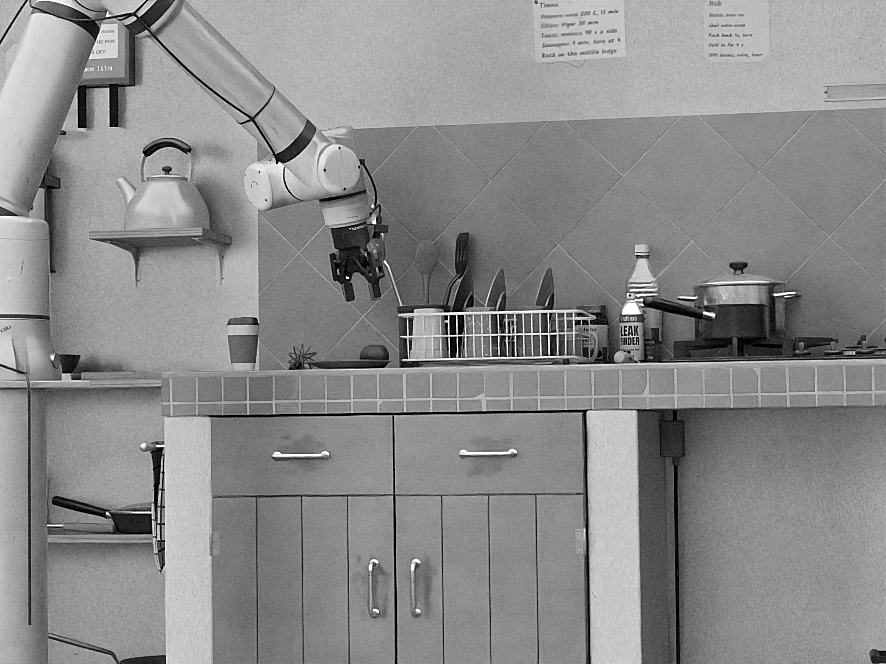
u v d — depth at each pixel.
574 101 4.690
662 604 4.431
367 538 3.964
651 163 4.642
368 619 3.956
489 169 4.708
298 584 3.983
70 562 4.854
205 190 4.837
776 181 4.590
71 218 4.893
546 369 3.923
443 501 3.940
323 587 3.975
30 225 3.494
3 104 3.718
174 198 4.635
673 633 4.594
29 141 3.701
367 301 4.745
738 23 4.630
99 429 4.856
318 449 3.989
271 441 4.006
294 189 3.998
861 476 4.536
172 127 4.859
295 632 3.980
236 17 4.843
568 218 4.670
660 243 4.630
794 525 4.557
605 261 4.650
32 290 3.491
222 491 4.019
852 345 4.214
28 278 3.486
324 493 3.983
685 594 4.593
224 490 4.019
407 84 4.762
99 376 4.620
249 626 3.997
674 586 4.598
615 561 3.897
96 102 4.896
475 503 3.929
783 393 3.842
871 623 4.518
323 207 4.148
